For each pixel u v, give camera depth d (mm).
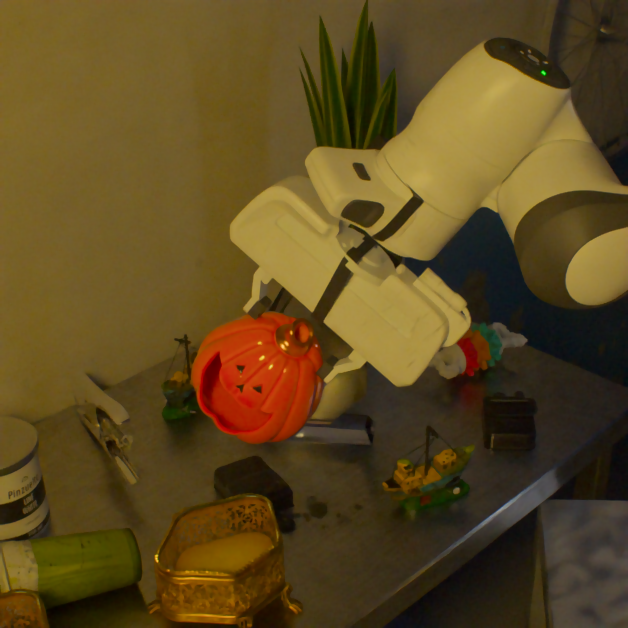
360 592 1230
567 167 866
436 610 2399
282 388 983
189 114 1549
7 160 1366
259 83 1623
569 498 2714
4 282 1423
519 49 860
